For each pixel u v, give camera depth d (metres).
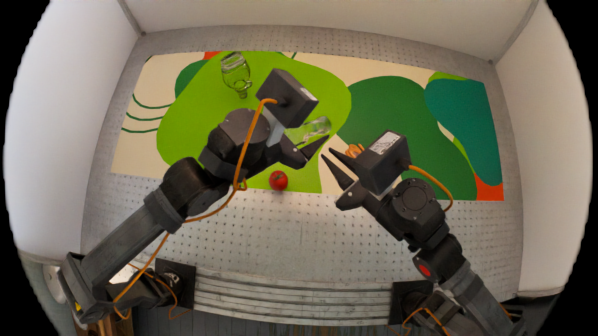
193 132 0.831
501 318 0.253
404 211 0.309
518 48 0.735
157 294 0.499
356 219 0.751
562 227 0.478
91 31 0.652
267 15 0.926
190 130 0.834
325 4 0.855
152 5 0.830
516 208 0.749
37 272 0.686
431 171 0.793
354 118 0.846
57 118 0.578
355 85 0.885
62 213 0.618
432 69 0.918
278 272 0.706
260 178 0.787
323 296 0.649
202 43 0.950
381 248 0.725
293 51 0.930
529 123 0.730
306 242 0.732
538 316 0.630
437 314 0.473
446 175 0.789
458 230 0.735
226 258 0.716
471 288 0.291
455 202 0.763
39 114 0.479
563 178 0.513
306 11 0.896
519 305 0.886
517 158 0.809
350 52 0.931
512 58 0.796
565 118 0.495
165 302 0.562
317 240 0.734
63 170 0.632
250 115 0.340
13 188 0.344
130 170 0.791
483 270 0.689
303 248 0.727
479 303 0.279
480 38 0.841
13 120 0.327
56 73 0.527
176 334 1.315
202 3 0.855
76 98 0.666
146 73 0.912
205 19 0.941
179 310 1.370
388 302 0.645
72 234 0.663
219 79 0.893
